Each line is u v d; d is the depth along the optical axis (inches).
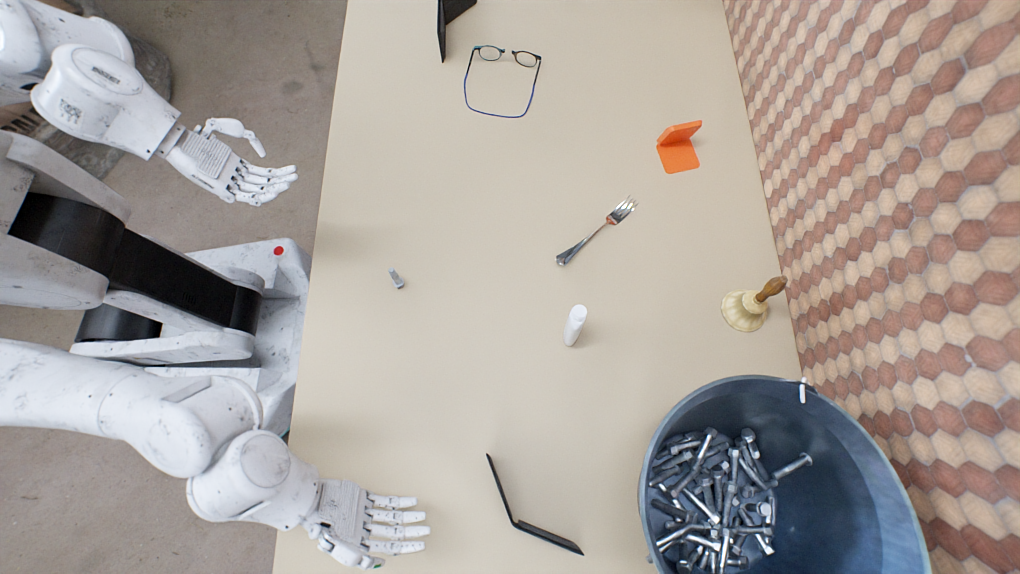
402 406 35.91
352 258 39.85
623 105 44.85
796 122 36.92
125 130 26.41
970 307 23.59
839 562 27.39
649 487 32.53
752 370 36.72
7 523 63.37
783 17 38.39
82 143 81.85
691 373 36.66
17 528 63.14
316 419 35.62
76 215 34.69
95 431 23.53
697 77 45.91
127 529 62.48
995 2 23.75
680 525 30.28
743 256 39.82
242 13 91.62
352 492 26.97
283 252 58.88
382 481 34.21
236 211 77.56
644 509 25.01
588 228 40.70
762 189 41.89
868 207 29.58
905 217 26.88
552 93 45.33
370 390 36.30
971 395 23.77
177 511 63.02
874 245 29.14
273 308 59.76
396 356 37.14
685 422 31.98
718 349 37.26
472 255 39.92
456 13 47.99
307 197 78.36
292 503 23.32
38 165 31.60
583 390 36.25
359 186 42.09
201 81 86.28
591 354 37.15
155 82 86.21
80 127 26.20
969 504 24.49
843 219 31.84
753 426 32.13
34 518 63.36
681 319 38.06
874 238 29.13
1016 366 22.18
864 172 29.88
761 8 41.67
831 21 32.85
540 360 37.00
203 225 76.76
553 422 35.50
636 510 33.55
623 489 33.99
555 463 34.57
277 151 81.28
